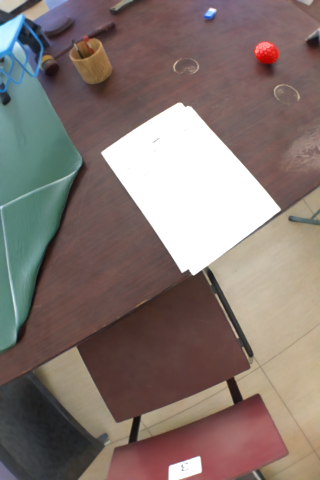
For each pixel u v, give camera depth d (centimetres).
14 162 68.0
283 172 58.2
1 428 109.0
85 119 67.3
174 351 79.7
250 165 59.4
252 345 121.8
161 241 58.9
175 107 63.3
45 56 69.4
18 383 112.6
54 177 65.1
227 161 58.5
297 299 122.7
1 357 58.8
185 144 60.4
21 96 72.8
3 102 68.4
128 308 57.3
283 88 62.0
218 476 41.7
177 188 58.7
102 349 82.4
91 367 81.8
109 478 51.6
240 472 40.4
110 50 71.5
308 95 60.9
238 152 60.3
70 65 72.5
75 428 104.9
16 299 60.4
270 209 55.4
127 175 60.7
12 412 110.1
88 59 59.9
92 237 61.0
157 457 54.8
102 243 60.5
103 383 80.4
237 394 67.6
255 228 55.1
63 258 61.1
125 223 60.6
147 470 51.0
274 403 114.7
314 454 104.8
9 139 69.9
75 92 69.7
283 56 64.0
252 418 54.9
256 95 62.5
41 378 131.0
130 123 65.2
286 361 118.0
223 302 85.4
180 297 82.4
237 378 119.7
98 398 125.7
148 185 59.6
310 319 120.1
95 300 58.4
